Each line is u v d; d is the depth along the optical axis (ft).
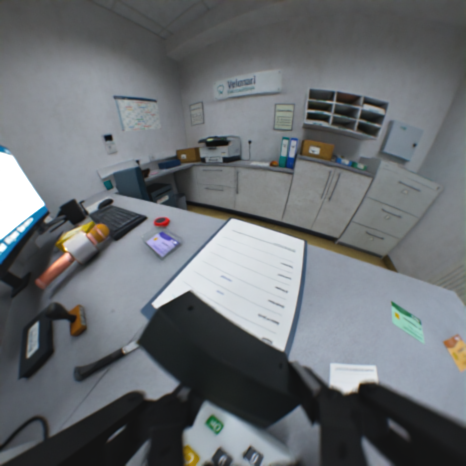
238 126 4.255
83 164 2.262
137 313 0.496
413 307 0.280
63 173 1.832
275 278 0.645
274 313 0.494
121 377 0.250
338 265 0.665
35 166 1.131
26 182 0.519
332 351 0.311
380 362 0.193
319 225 3.861
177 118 4.597
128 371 0.277
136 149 3.672
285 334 0.411
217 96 3.593
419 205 1.424
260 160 4.830
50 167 1.471
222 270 0.710
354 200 2.709
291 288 0.585
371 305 0.405
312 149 2.836
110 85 1.749
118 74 1.707
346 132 2.200
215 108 4.057
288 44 1.476
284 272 0.670
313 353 0.329
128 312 0.492
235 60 2.401
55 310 0.259
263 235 0.942
